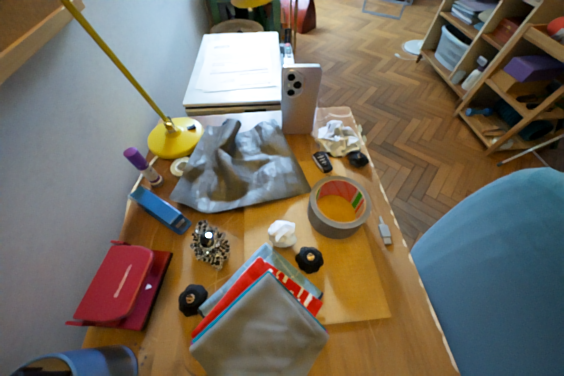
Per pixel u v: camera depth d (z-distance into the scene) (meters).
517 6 1.324
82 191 0.331
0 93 0.239
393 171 1.361
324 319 0.298
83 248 0.325
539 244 0.191
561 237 0.176
